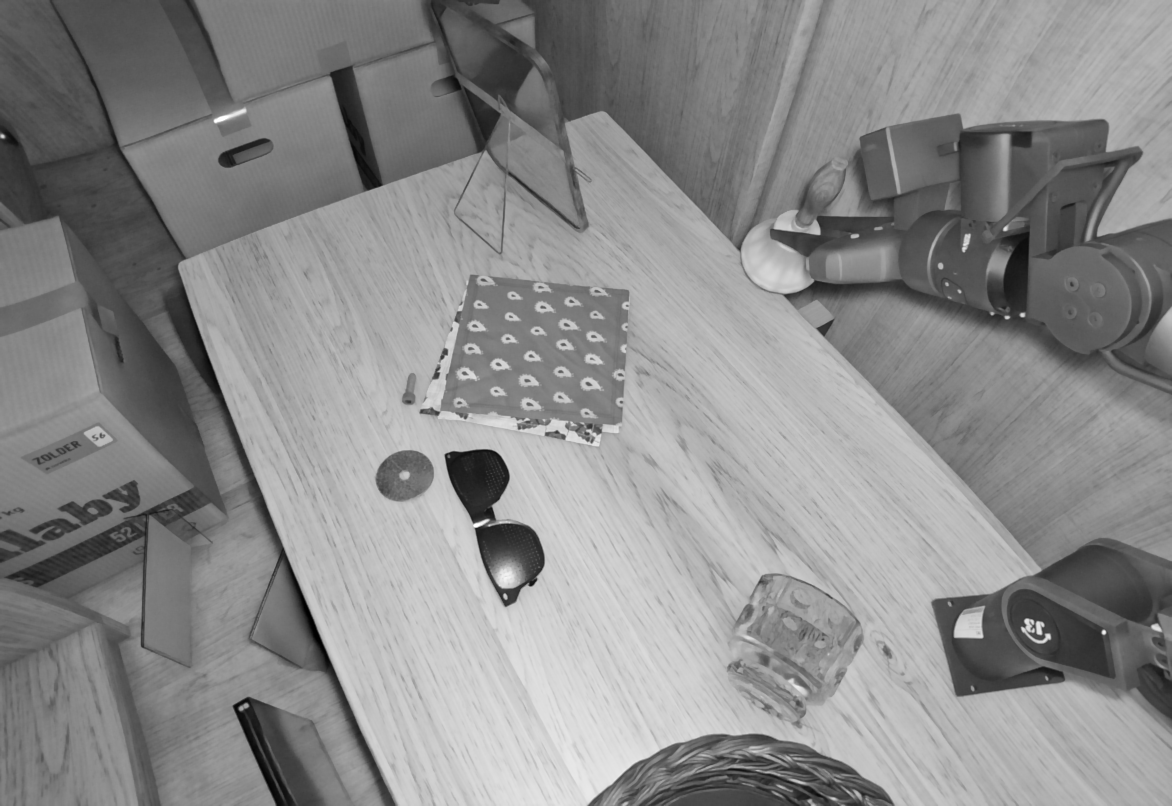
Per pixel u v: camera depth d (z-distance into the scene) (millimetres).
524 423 614
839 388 657
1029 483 861
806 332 692
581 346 662
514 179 786
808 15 803
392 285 696
